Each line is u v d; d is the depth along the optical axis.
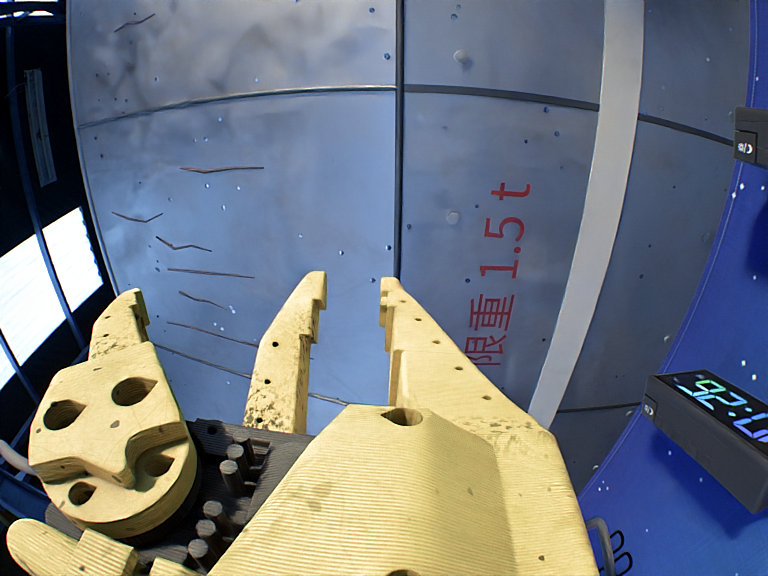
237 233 0.576
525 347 0.580
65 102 3.366
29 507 1.263
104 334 0.072
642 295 0.522
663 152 0.409
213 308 0.680
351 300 0.570
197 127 0.505
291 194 0.514
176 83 0.477
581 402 0.643
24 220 3.029
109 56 0.482
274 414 0.090
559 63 0.372
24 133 2.800
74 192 3.865
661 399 0.213
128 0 0.420
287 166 0.495
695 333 0.252
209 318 0.699
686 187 0.429
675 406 0.196
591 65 0.368
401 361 0.073
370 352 0.609
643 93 0.375
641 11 0.317
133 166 0.580
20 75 2.479
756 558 0.117
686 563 0.190
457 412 0.056
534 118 0.410
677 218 0.454
